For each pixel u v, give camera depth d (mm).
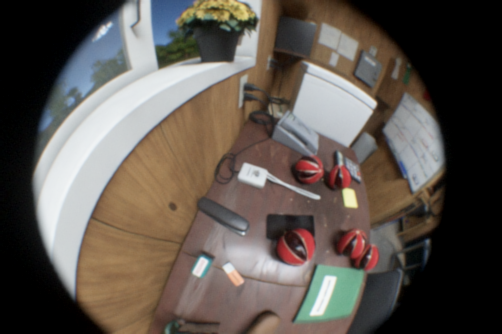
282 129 439
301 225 308
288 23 353
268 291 218
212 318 167
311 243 207
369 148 916
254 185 368
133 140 97
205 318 164
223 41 149
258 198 359
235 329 148
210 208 284
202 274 189
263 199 357
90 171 55
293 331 130
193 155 243
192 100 172
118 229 97
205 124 244
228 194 361
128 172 105
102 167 67
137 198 127
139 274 130
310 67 338
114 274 76
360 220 313
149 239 161
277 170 416
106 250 73
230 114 358
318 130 572
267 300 203
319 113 495
